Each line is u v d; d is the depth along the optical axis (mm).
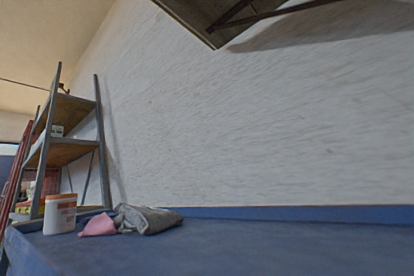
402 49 267
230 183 411
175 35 753
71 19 1866
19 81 2709
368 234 193
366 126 274
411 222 202
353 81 299
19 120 3548
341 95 306
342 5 338
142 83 866
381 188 249
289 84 372
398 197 236
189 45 663
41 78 2698
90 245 276
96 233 332
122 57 1171
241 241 217
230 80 485
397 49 271
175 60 706
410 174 234
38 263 169
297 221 277
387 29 284
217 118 485
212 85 529
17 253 262
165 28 835
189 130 552
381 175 252
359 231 206
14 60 2308
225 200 410
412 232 185
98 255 225
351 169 275
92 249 254
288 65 383
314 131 321
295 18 397
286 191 329
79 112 1349
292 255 164
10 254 309
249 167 389
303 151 325
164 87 715
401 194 235
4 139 3135
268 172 359
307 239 199
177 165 551
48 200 448
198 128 526
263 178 363
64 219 416
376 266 130
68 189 1310
